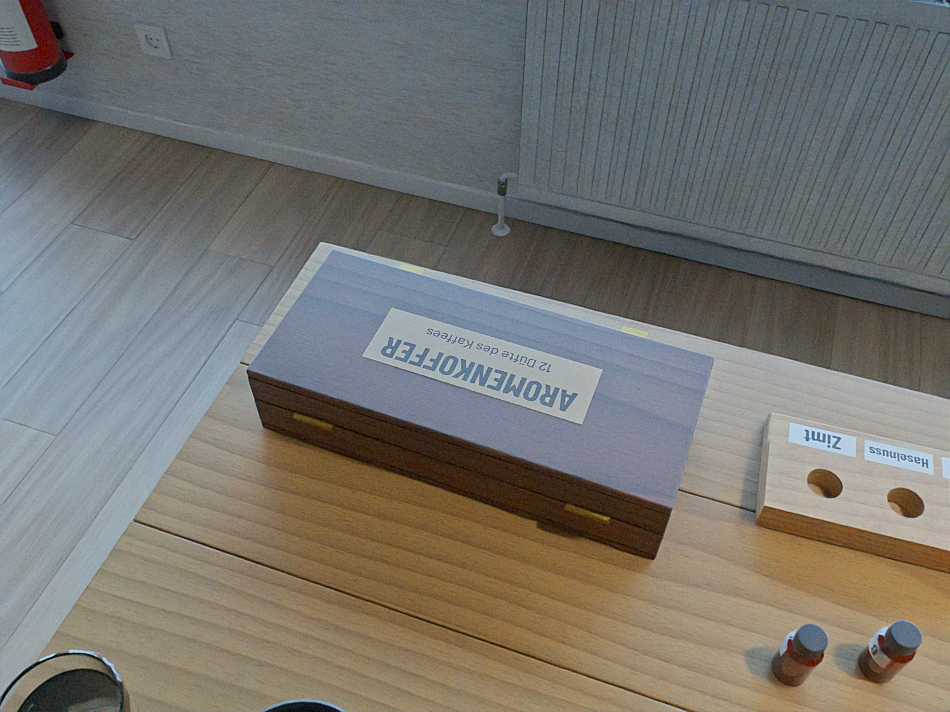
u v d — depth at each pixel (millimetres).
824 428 640
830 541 596
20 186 2313
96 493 1718
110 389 1883
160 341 1970
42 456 1773
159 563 588
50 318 2014
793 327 2003
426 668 543
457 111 2066
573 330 631
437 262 2136
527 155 1967
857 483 598
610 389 597
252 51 2142
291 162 2358
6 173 2347
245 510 613
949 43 1501
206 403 1859
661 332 721
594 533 591
